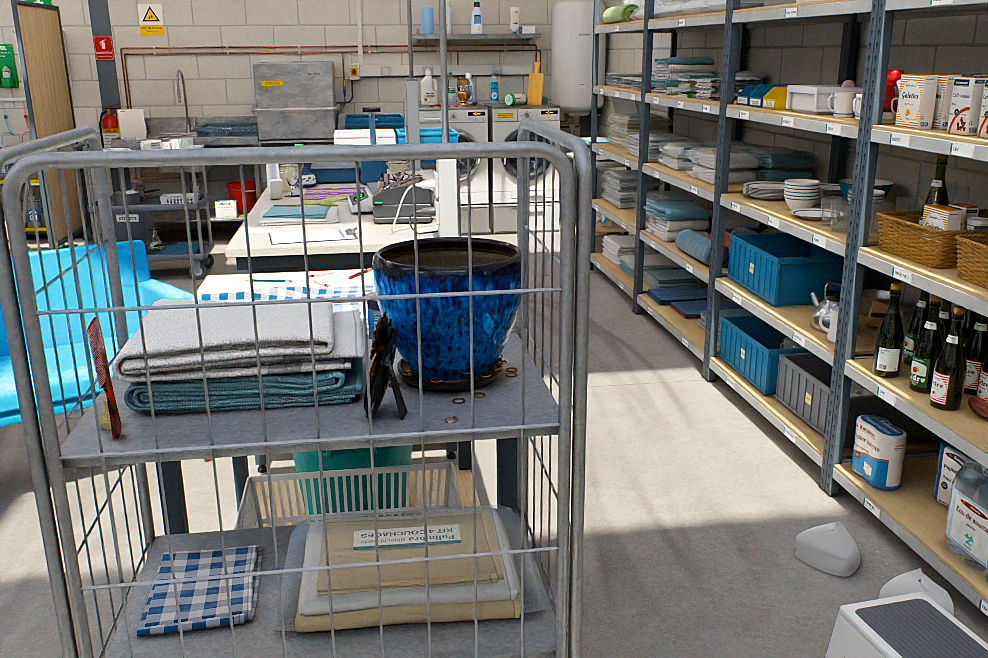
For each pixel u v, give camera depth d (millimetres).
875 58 2848
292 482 2990
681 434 3824
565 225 1260
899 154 3796
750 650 2447
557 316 5536
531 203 8042
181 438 1337
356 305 2403
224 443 1319
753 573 2806
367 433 1349
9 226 1153
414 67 8157
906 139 2707
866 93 2909
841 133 3077
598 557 2902
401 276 1420
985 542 2507
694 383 4407
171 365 1384
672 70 4849
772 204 3845
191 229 8335
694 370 4585
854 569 2801
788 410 3731
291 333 1417
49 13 7168
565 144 1317
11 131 7837
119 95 7905
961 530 2605
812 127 3273
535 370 1609
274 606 1608
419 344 1286
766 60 4989
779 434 3816
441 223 3301
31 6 6777
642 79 5200
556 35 7949
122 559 2914
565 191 1246
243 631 1539
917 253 2772
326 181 4775
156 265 6961
